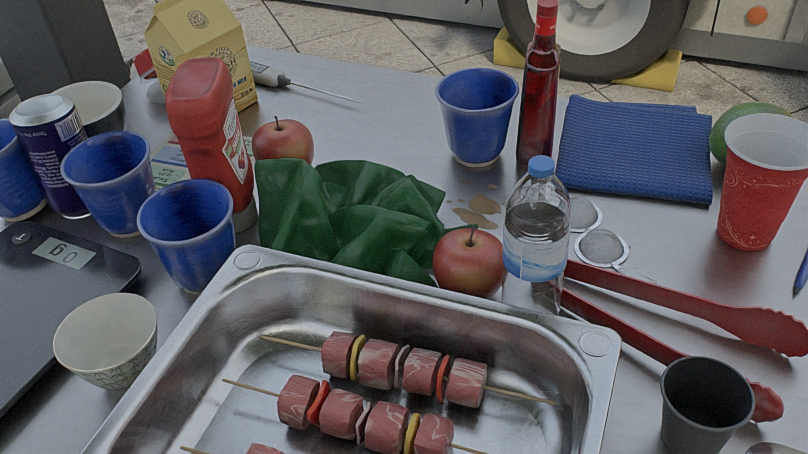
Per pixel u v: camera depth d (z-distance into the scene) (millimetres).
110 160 756
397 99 913
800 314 634
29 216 775
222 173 682
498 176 793
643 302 653
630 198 755
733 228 681
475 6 2673
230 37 854
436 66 2648
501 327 574
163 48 843
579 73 2477
